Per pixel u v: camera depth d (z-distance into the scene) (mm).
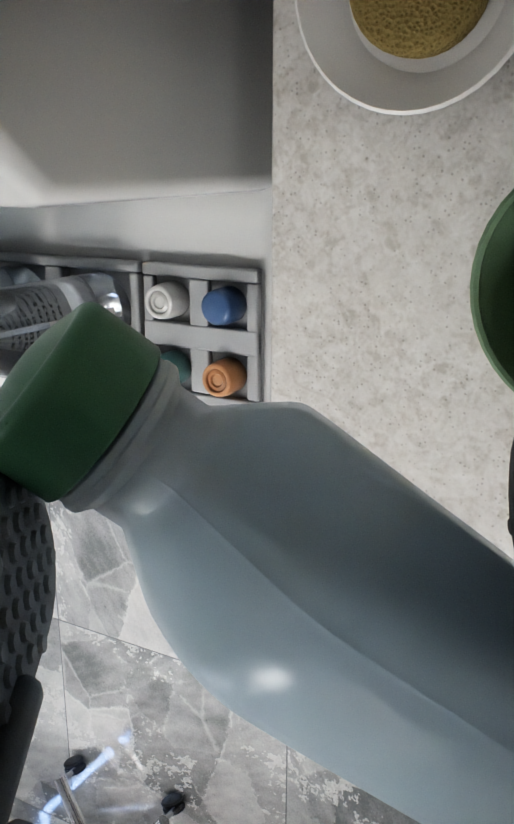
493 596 116
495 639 114
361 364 444
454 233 402
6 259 666
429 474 442
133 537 121
